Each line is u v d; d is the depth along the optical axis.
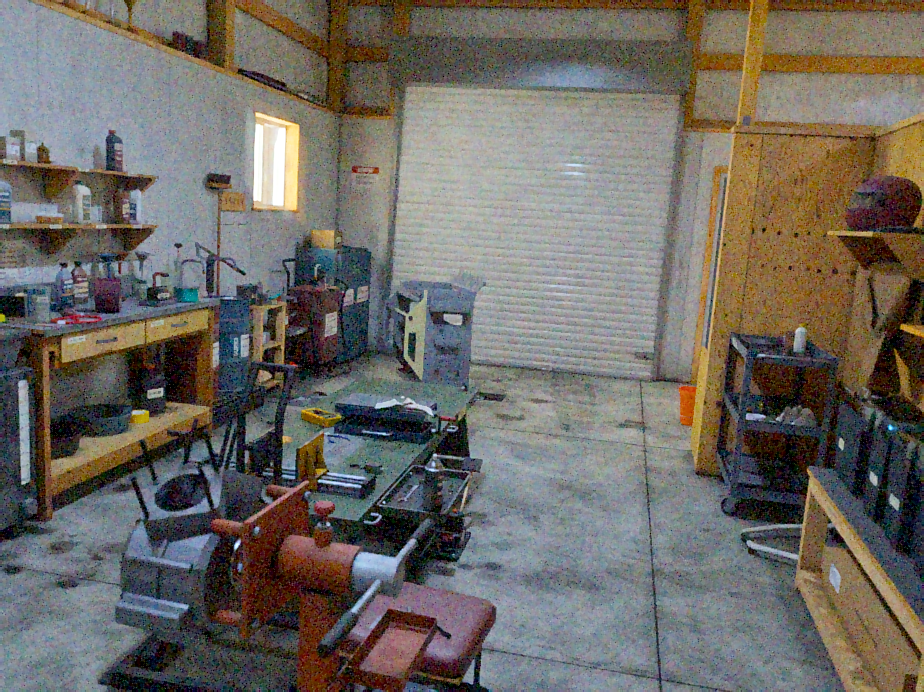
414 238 8.320
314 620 1.459
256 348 6.168
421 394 4.296
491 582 3.355
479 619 2.215
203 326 4.866
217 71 5.864
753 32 4.595
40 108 4.177
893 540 2.521
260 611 1.438
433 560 3.532
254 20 6.752
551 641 2.914
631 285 7.910
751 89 4.641
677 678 2.726
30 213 4.177
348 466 3.017
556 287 8.070
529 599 3.226
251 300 6.229
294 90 7.274
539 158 7.948
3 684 2.458
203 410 4.995
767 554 3.834
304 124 7.480
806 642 3.024
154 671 2.469
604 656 2.835
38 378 3.576
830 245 4.659
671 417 6.503
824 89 7.502
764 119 7.665
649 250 7.837
